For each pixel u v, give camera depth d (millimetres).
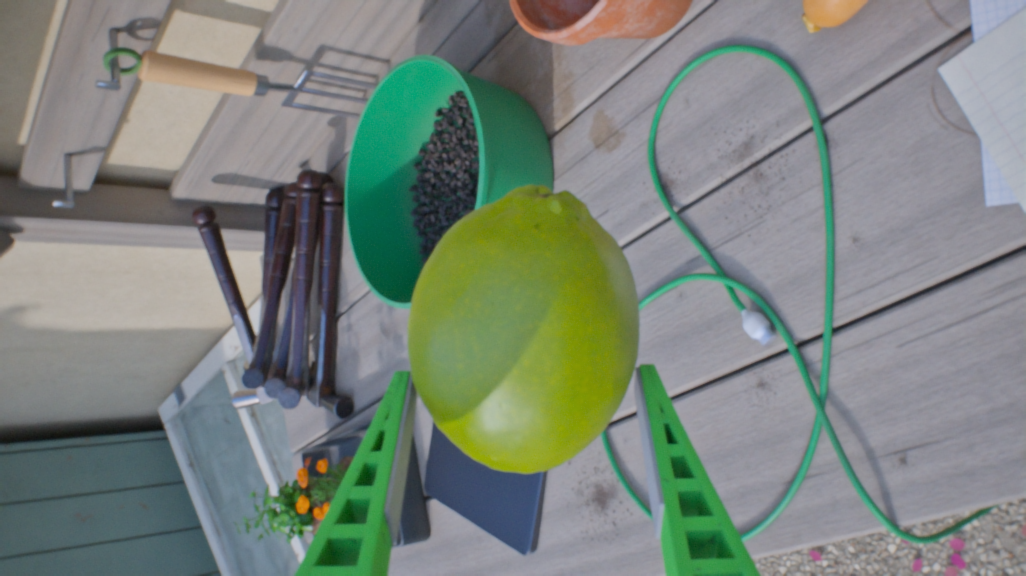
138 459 1909
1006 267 383
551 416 171
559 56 639
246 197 1033
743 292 496
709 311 523
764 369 490
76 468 1809
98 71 731
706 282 525
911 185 421
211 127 872
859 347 442
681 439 177
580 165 618
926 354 413
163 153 945
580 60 620
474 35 728
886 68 432
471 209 690
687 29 540
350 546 160
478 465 697
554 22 531
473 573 714
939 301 408
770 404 486
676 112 546
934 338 410
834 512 451
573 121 625
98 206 924
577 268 169
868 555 1303
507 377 167
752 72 499
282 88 781
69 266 1144
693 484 166
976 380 393
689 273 536
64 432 1942
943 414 405
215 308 1446
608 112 596
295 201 965
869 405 437
